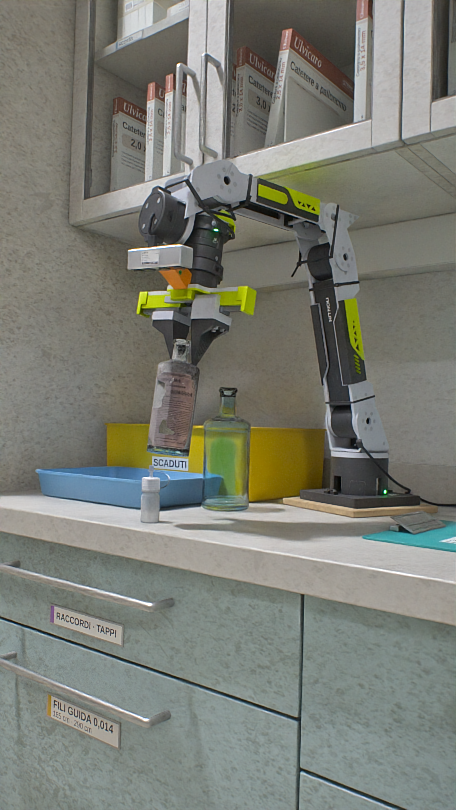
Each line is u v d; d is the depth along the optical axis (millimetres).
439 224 1213
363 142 945
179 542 805
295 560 704
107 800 900
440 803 626
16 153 1250
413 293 1295
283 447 1236
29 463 1278
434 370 1264
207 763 798
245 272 1480
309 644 718
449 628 627
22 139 1260
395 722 656
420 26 899
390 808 657
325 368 1101
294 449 1266
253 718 759
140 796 863
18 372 1257
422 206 1172
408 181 1056
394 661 659
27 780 1007
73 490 1127
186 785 816
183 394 869
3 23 1227
